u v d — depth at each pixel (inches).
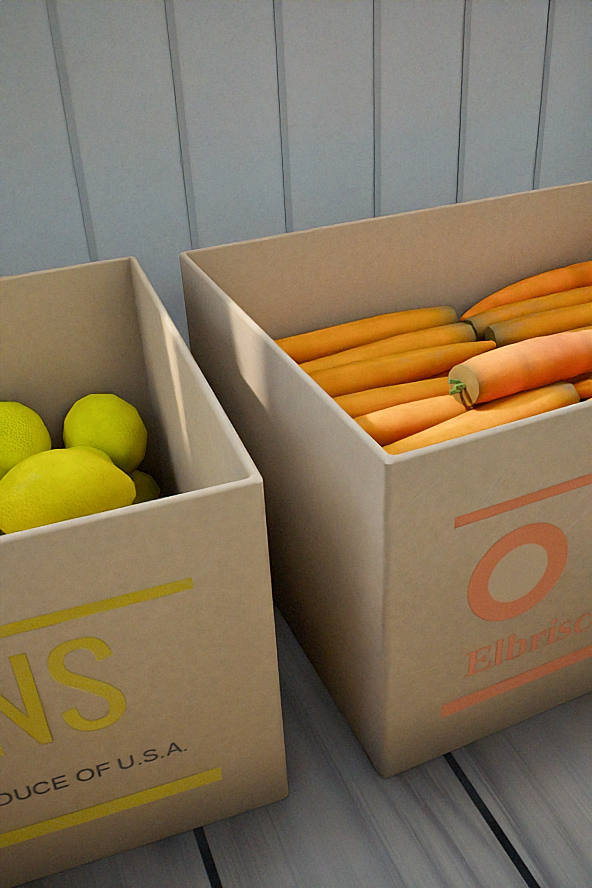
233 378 20.44
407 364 22.68
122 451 21.81
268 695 15.33
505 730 18.26
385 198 29.61
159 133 25.72
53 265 26.46
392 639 15.24
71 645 13.22
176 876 15.72
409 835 16.22
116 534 12.51
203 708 14.93
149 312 20.75
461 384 19.78
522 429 14.03
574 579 16.66
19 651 12.96
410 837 16.18
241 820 16.69
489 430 13.85
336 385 21.74
